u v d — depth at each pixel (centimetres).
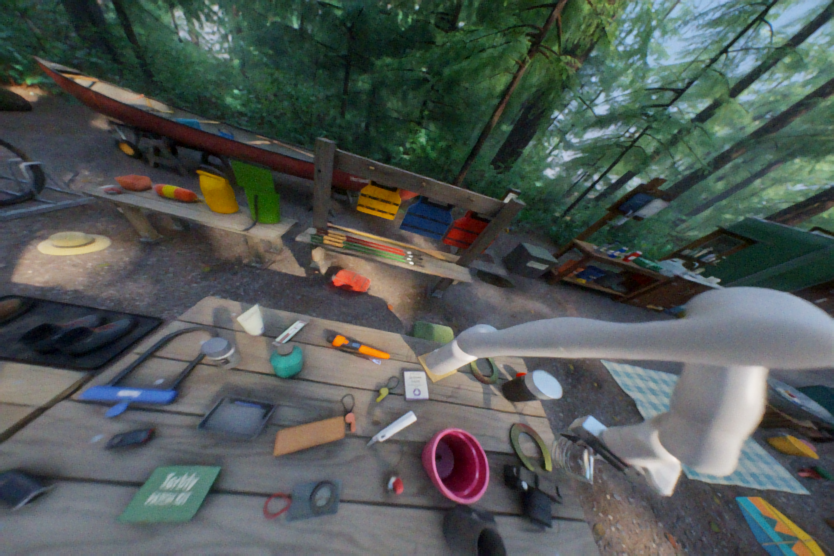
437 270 168.9
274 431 50.4
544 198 1101.3
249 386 56.1
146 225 165.2
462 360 60.7
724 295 25.8
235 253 189.3
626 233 621.1
